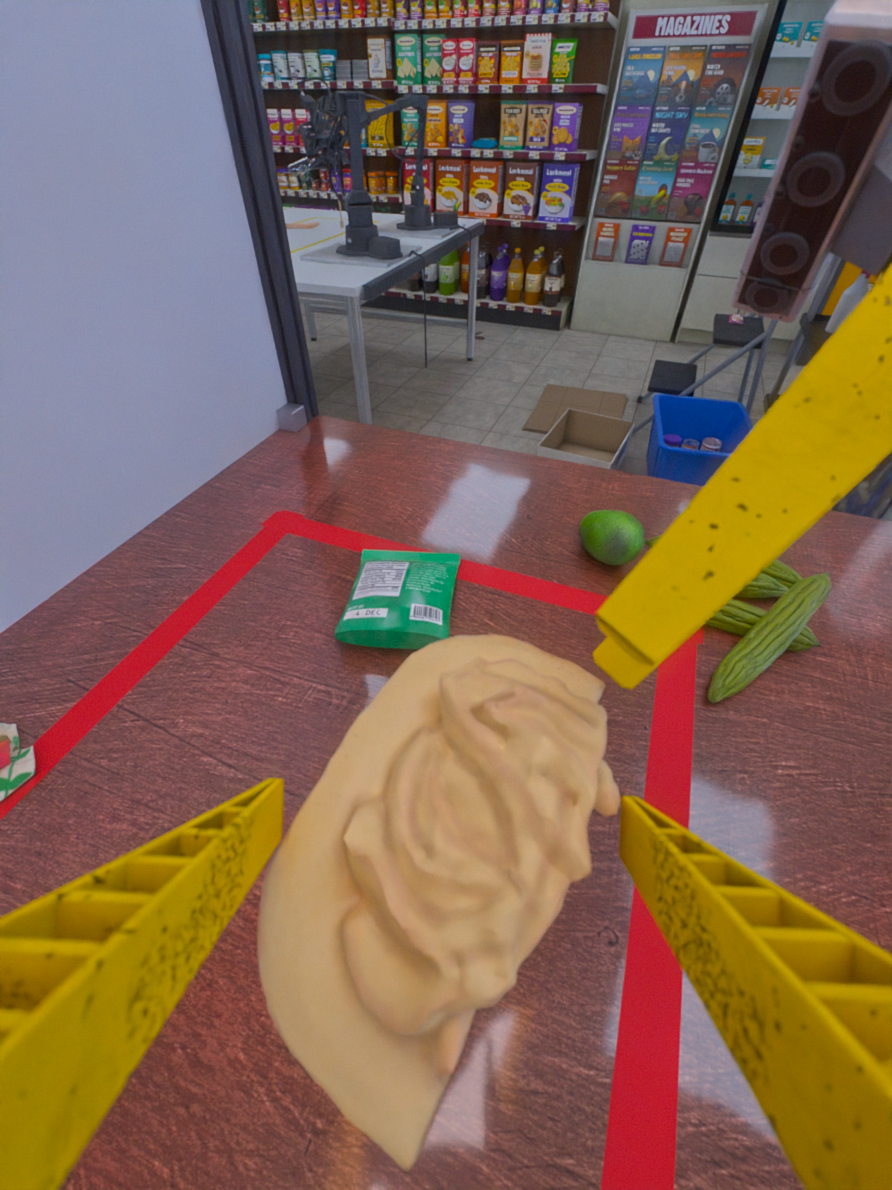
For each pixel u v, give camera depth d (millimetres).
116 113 549
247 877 114
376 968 113
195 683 525
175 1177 283
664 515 746
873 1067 55
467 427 2484
